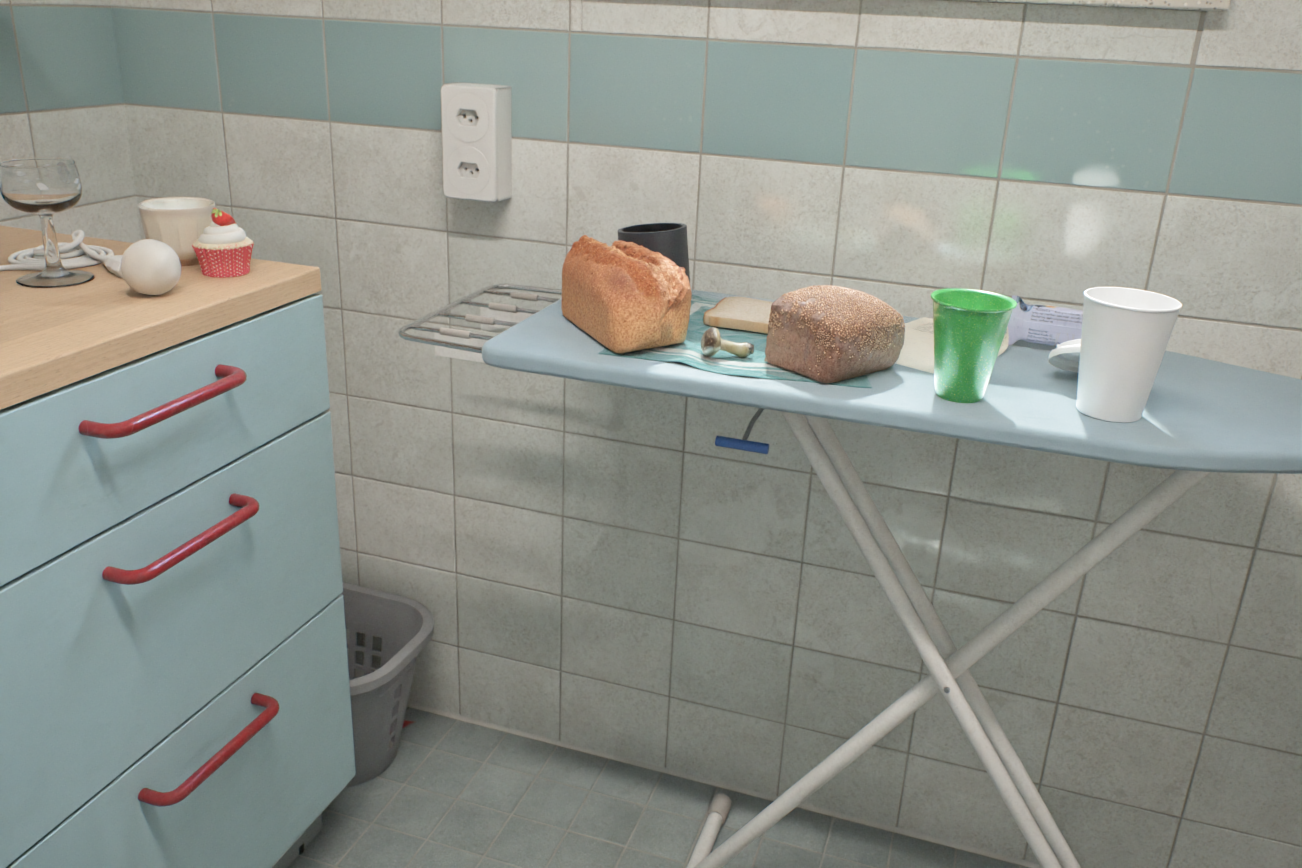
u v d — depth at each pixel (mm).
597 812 1777
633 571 1764
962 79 1360
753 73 1440
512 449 1761
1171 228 1340
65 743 1078
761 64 1433
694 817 1777
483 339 1309
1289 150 1272
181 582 1204
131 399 1091
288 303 1327
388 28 1586
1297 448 1027
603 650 1837
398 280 1723
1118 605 1522
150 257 1170
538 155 1577
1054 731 1618
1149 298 1086
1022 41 1325
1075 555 1264
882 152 1421
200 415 1192
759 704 1771
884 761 1731
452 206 1649
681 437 1655
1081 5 1292
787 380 1150
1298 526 1409
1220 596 1472
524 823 1746
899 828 1764
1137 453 1020
